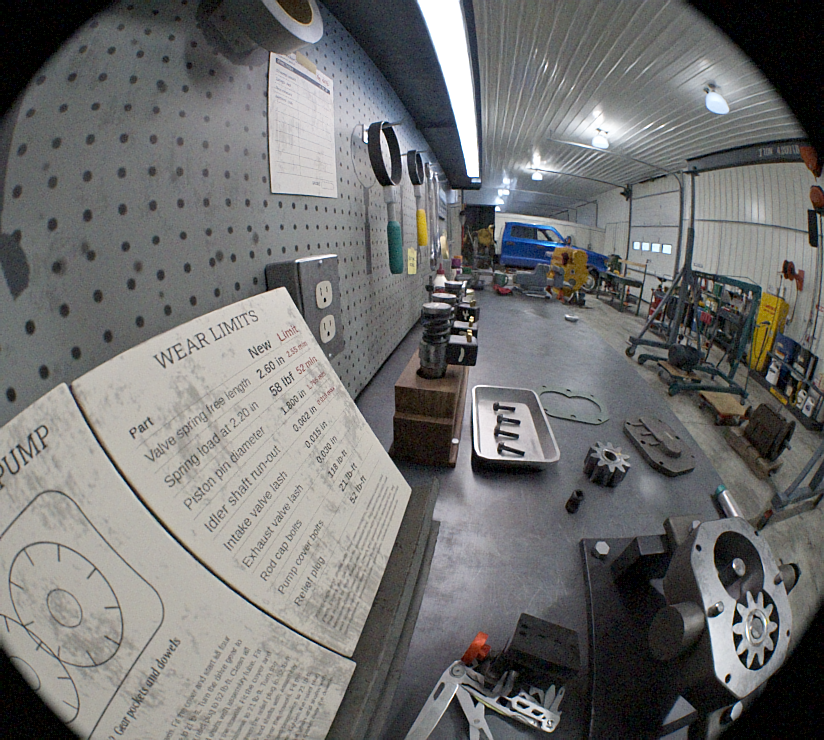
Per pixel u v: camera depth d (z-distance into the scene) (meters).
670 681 0.067
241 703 0.067
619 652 0.123
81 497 0.060
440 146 0.894
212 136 0.140
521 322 1.049
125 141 0.076
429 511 0.261
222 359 0.159
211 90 0.114
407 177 0.671
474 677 0.139
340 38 0.218
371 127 0.340
